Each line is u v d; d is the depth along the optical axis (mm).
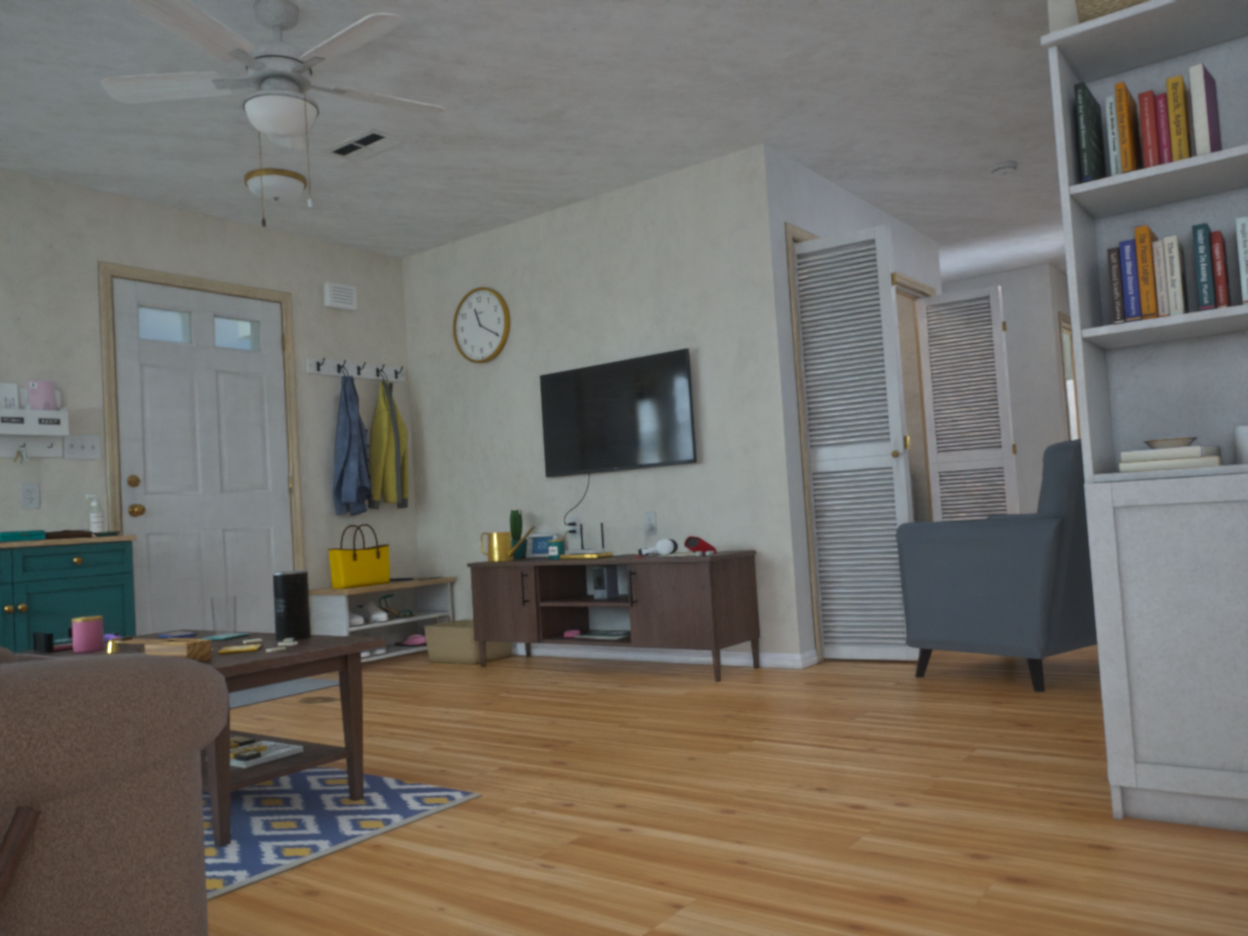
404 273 5969
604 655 5018
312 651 2525
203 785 2406
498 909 1872
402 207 5034
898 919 1715
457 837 2318
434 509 5812
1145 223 2366
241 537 4971
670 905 1839
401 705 4088
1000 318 5838
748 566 4425
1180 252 2232
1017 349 7339
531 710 3804
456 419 5694
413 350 5921
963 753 2778
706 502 4649
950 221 5939
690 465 4703
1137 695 2117
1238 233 2109
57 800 1018
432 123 4007
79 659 1087
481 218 5299
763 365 4459
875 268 4417
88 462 4387
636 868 2042
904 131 4425
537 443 5307
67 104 3627
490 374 5523
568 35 3348
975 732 3011
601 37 3376
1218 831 2041
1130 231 2386
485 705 3969
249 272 5123
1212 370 2282
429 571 5841
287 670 2531
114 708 1063
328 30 3213
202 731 1162
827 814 2314
